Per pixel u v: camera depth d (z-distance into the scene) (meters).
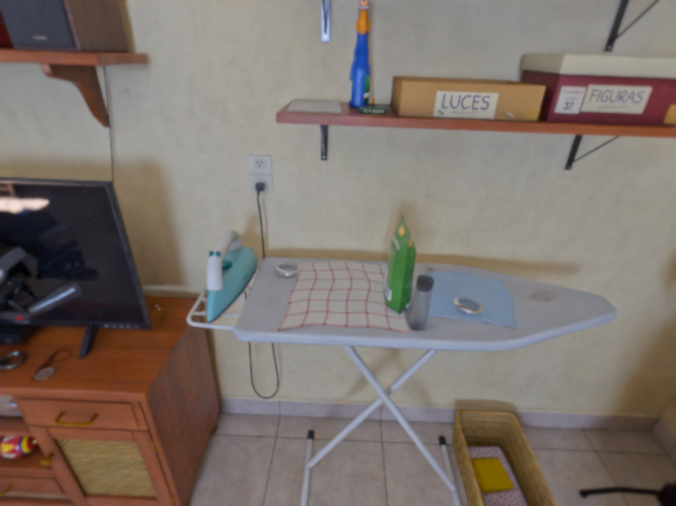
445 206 1.139
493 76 0.961
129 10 0.911
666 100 0.776
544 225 1.161
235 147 1.068
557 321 0.898
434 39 0.924
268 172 1.095
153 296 1.267
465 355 1.436
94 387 0.924
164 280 1.300
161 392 1.020
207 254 1.244
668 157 1.050
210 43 0.941
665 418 1.551
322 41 0.925
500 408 1.574
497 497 1.305
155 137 1.060
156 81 0.988
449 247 1.208
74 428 1.007
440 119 0.780
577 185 1.096
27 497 1.303
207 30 0.927
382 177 1.100
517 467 1.406
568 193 1.109
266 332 0.831
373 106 0.822
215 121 1.034
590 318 0.914
